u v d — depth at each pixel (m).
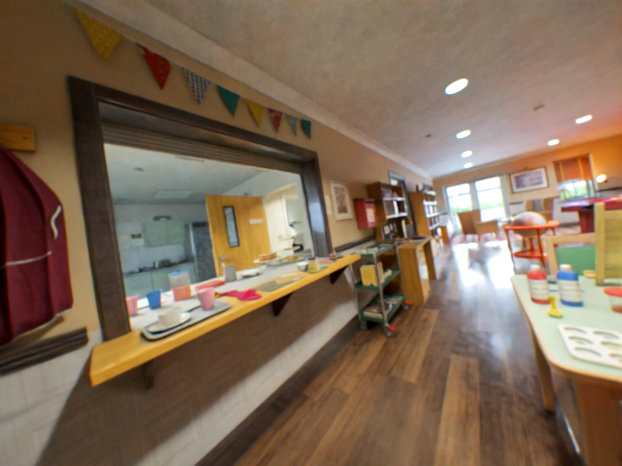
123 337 0.766
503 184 6.575
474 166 6.738
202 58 1.205
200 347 1.000
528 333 1.626
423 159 4.739
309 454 1.014
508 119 3.124
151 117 0.981
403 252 2.572
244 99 1.419
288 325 1.447
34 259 0.634
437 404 1.166
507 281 2.712
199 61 1.198
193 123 1.106
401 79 1.802
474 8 1.237
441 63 1.678
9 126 0.642
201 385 0.980
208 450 0.962
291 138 1.752
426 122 2.770
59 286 0.666
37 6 0.730
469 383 1.266
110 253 0.787
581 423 0.520
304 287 1.625
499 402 1.111
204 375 0.996
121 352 0.642
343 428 1.120
